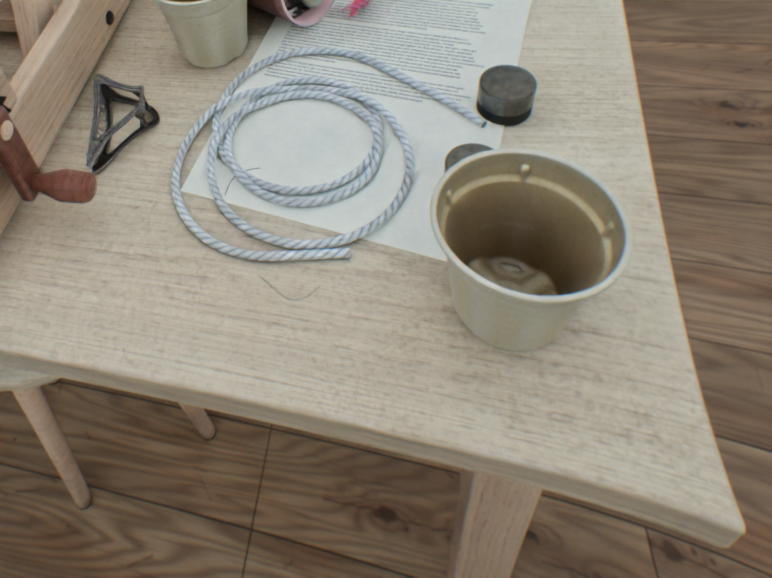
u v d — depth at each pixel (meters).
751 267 1.158
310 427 0.414
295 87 0.573
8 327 0.472
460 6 0.617
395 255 0.460
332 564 0.969
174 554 1.008
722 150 1.311
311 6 0.617
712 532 0.353
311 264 0.465
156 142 0.566
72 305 0.475
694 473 0.357
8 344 0.464
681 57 1.477
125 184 0.541
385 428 0.389
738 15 1.532
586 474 0.361
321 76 0.586
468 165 0.399
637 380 0.386
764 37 1.479
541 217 0.413
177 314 0.457
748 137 1.322
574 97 0.526
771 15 1.517
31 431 1.163
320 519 1.006
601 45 0.557
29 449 1.143
